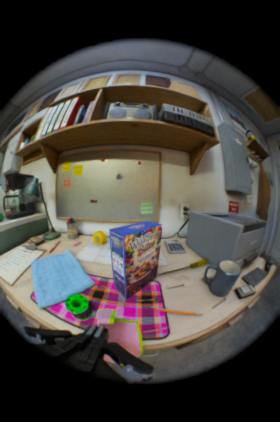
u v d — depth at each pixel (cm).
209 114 38.5
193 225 52.6
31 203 48.1
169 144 57.6
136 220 67.9
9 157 34.0
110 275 31.6
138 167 63.7
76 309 12.4
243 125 62.9
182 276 31.4
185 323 12.9
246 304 9.9
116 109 36.0
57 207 62.2
